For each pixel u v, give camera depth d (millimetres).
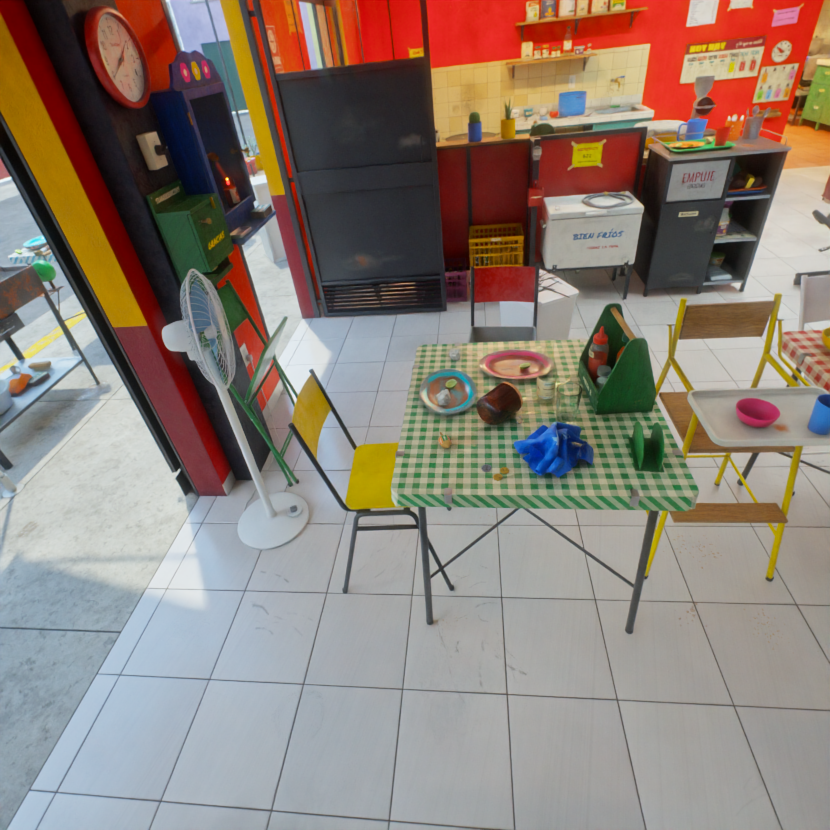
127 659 1817
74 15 1433
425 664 1693
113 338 1987
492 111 5826
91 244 1702
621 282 3926
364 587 1957
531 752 1457
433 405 1619
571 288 2649
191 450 2270
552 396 1563
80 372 3621
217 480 2379
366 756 1492
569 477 1326
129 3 1829
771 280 3697
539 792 1380
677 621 1723
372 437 2695
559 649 1688
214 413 2268
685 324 1666
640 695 1549
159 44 1999
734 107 5586
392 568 2014
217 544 2206
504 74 5598
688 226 3343
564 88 5625
